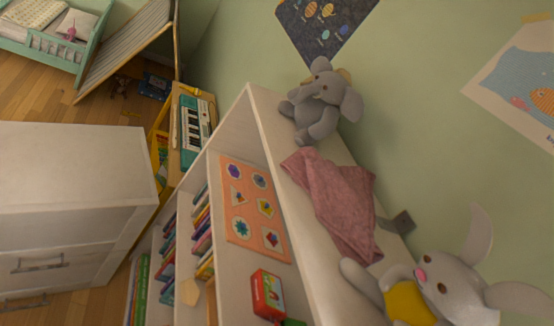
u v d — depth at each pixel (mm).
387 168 766
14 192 986
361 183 745
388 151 779
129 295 1383
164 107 2089
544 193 501
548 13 579
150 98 2678
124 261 1548
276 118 886
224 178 1032
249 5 2098
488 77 633
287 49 1421
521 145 548
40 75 2461
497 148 578
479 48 669
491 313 385
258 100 935
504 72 610
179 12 2861
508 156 560
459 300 397
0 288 1210
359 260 576
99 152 1220
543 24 580
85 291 1393
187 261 1040
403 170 727
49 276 1254
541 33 578
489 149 589
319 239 590
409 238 663
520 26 613
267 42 1640
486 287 397
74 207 1010
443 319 423
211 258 949
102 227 1131
